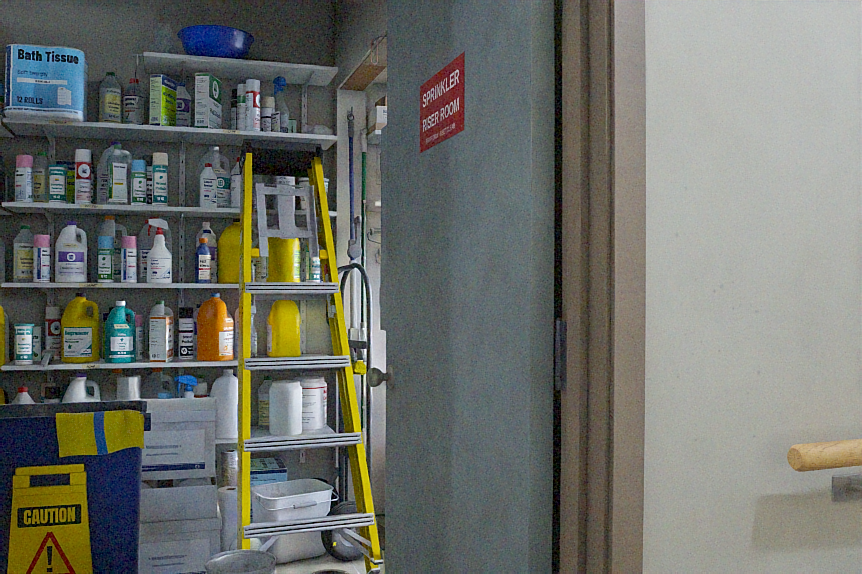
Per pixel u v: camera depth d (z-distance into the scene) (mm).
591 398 1204
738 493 1241
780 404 1265
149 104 3617
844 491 1303
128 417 2434
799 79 1276
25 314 3459
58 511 2358
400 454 2028
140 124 3486
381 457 3953
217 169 3536
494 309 1438
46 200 3381
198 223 3687
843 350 1305
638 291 1169
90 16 3537
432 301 1782
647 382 1188
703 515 1220
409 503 1949
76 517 2373
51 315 3405
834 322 1299
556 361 1302
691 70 1212
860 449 1215
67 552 2355
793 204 1272
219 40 3389
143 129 3331
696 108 1214
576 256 1221
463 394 1590
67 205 3232
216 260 3564
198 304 3610
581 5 1210
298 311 3684
